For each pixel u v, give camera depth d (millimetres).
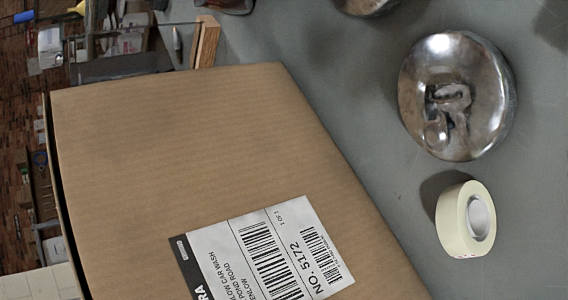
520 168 233
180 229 276
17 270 3957
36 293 1632
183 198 293
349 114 372
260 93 401
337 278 298
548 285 217
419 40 264
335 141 398
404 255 339
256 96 396
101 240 245
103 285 226
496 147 239
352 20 342
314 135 392
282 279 281
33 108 5487
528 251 233
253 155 347
